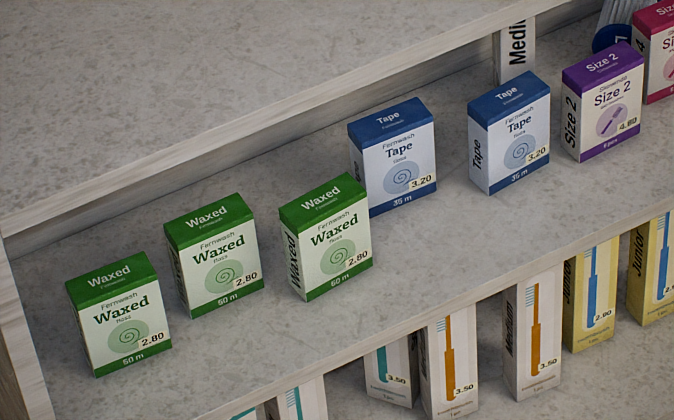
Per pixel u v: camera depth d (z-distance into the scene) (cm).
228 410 133.5
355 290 140.0
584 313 168.7
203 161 149.1
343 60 116.7
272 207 147.2
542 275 157.5
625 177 146.5
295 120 151.5
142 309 132.9
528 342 163.1
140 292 131.7
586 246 143.1
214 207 135.6
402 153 142.2
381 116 141.4
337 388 171.6
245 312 139.2
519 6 119.9
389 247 143.0
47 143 113.2
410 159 143.1
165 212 147.7
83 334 132.0
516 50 147.6
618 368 170.6
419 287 139.7
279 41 118.6
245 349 136.6
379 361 165.9
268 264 142.7
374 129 140.4
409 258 142.0
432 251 142.3
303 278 137.4
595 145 147.6
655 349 171.9
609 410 167.2
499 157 143.8
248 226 135.6
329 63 116.6
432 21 118.8
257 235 145.0
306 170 150.0
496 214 144.7
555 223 143.4
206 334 137.9
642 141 149.4
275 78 115.9
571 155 148.7
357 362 173.7
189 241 133.4
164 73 117.1
